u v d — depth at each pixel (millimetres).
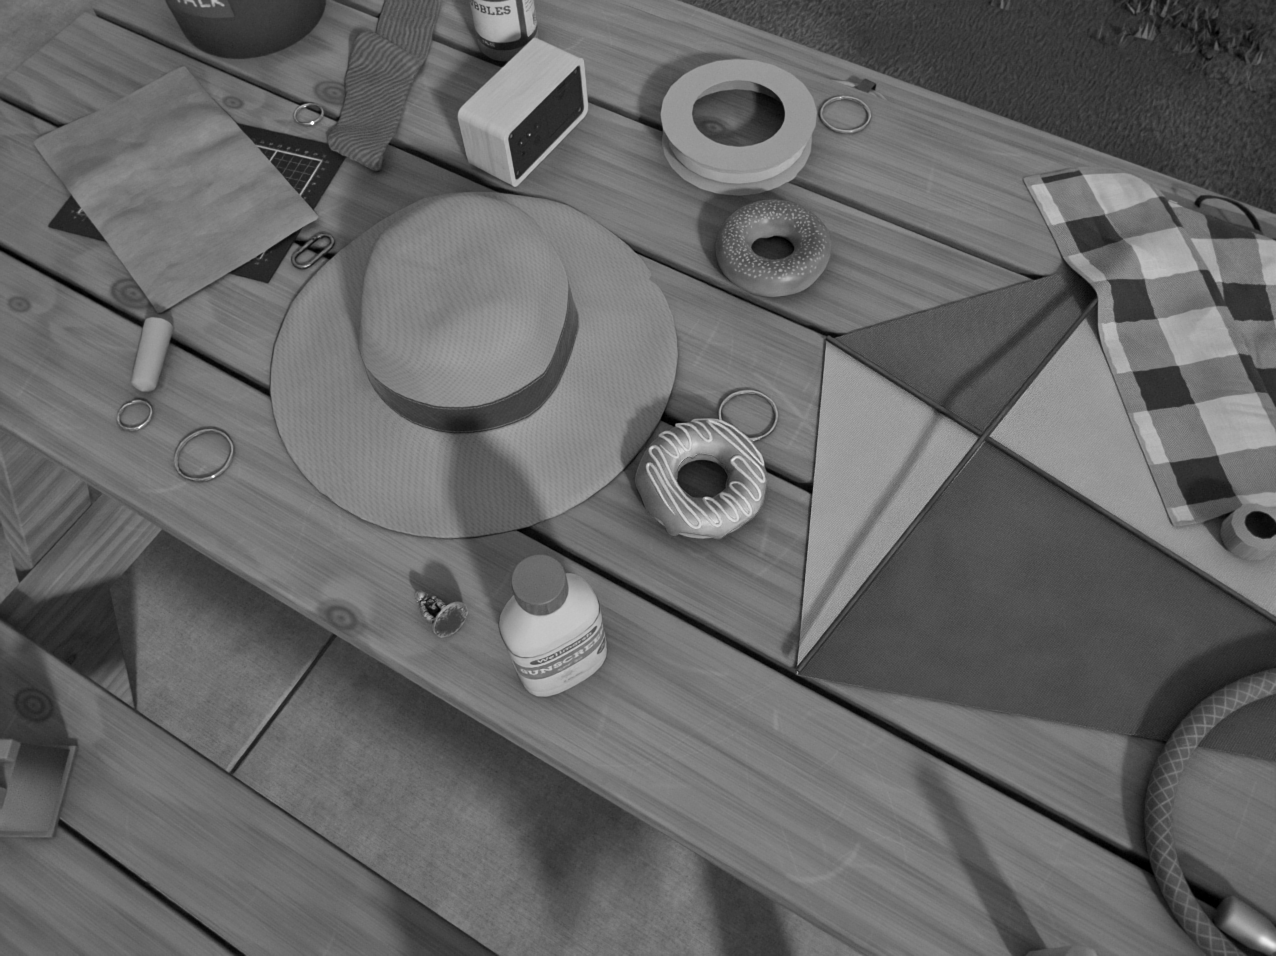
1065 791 723
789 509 833
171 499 858
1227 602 781
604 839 1428
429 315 793
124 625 1603
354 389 885
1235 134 2002
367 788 1473
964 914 688
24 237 1000
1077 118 2037
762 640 782
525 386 830
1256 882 691
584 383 883
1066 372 882
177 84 1089
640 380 890
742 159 969
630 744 749
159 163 1035
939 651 771
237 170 1019
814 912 692
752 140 1026
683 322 924
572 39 1105
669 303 935
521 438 853
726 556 816
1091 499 825
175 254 973
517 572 641
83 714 1086
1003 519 819
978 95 2076
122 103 1080
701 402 884
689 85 1018
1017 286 927
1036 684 757
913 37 2163
